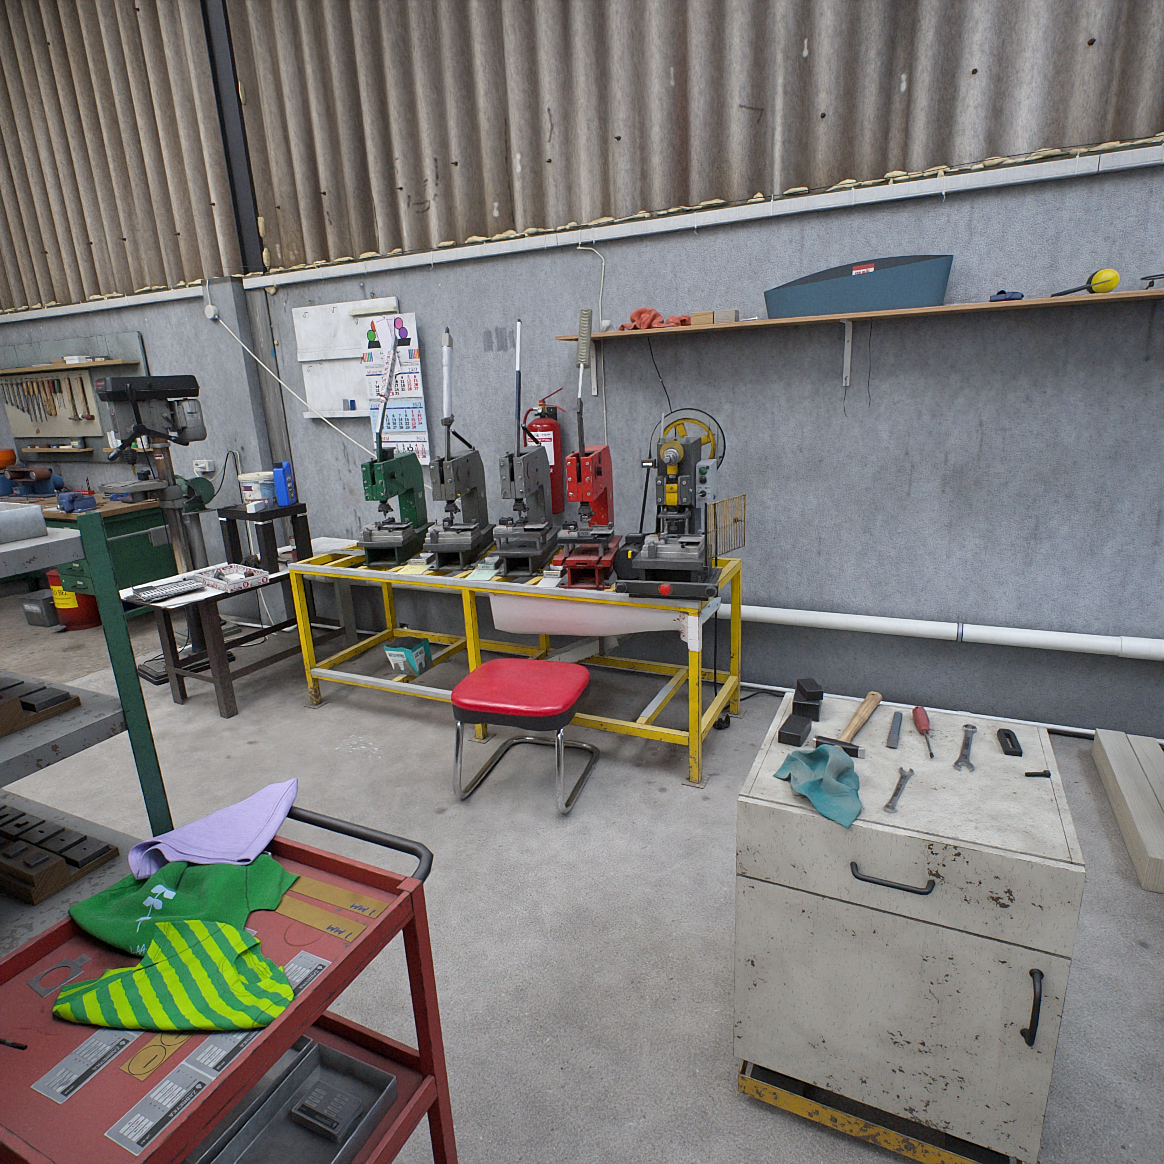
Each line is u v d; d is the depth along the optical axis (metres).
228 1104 0.775
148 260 4.764
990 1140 1.348
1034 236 2.689
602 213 3.433
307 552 3.947
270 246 4.314
